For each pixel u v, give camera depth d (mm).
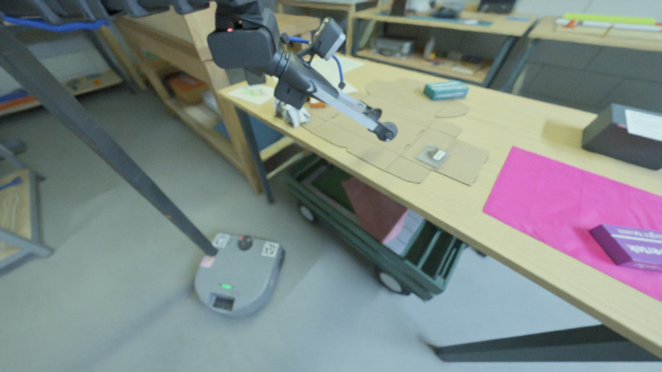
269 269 891
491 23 1401
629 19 1186
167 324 897
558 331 394
